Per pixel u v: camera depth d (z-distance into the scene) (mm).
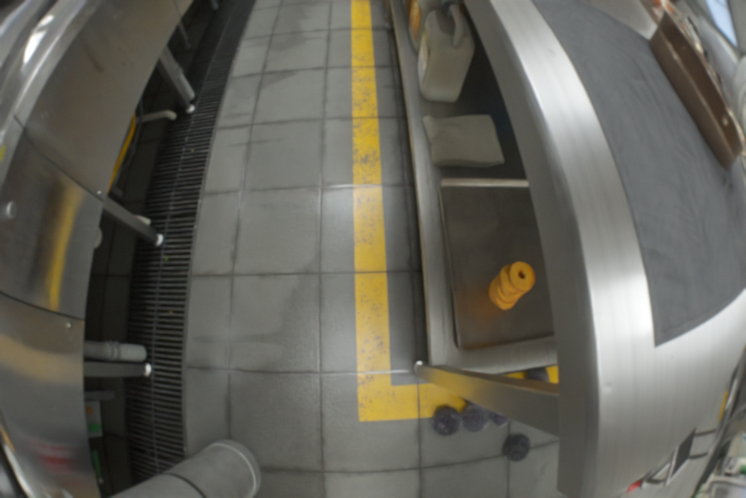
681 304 143
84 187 549
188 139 1134
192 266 971
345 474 793
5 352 239
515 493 761
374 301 946
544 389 234
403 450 816
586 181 168
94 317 905
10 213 279
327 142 1111
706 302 142
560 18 227
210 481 549
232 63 1255
